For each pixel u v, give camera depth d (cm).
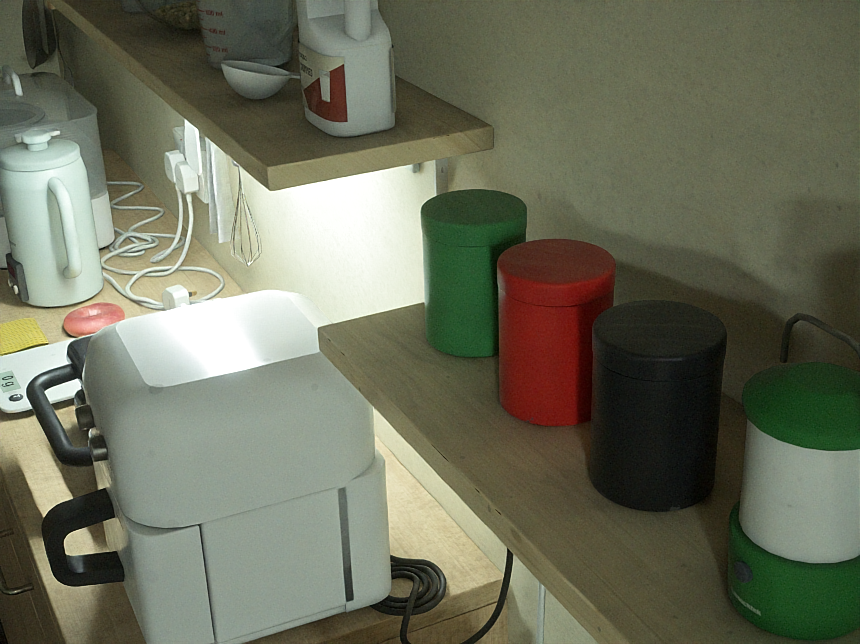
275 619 126.1
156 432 113.9
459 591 134.2
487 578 136.0
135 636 129.3
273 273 188.5
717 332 77.5
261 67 127.6
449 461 86.1
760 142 83.8
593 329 78.7
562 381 87.9
